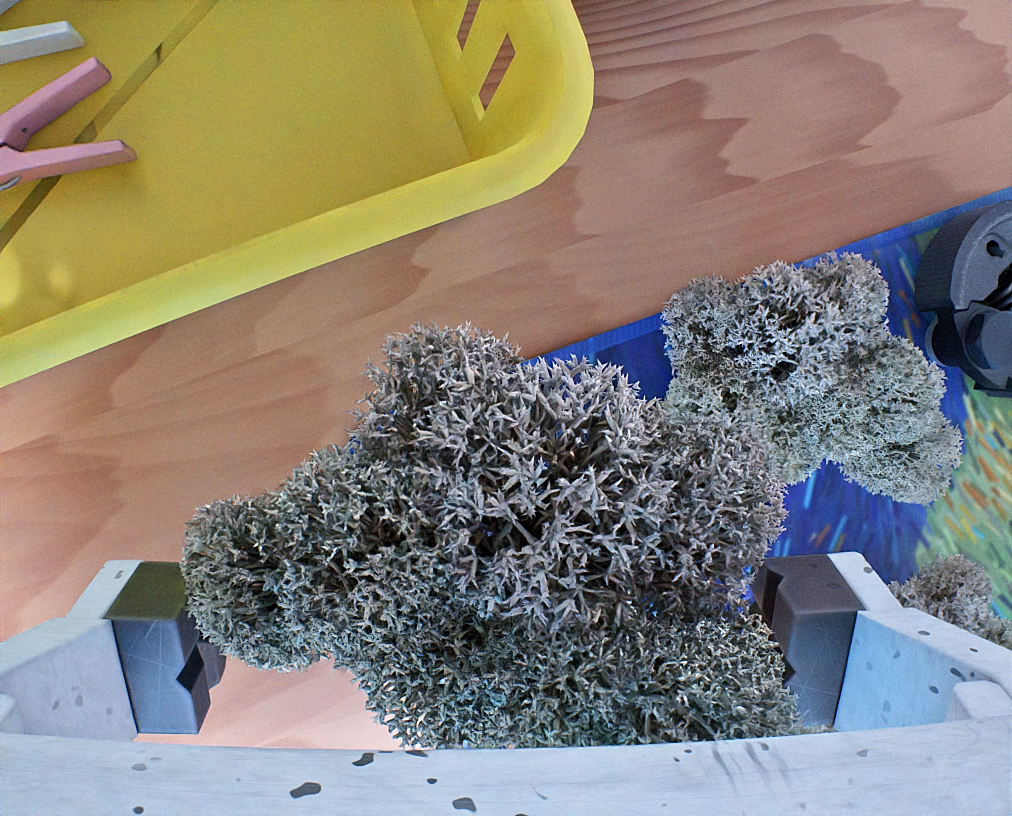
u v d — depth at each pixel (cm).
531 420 10.3
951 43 23.2
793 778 6.4
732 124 22.5
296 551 10.0
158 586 10.8
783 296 18.6
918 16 23.1
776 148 22.7
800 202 22.8
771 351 19.0
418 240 21.7
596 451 10.1
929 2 23.1
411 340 10.6
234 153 20.8
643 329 22.3
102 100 20.4
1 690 8.7
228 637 10.0
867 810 6.1
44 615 20.9
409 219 12.9
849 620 10.4
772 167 22.7
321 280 21.5
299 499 9.9
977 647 9.3
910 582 21.1
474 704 10.7
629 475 9.6
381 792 6.4
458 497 9.4
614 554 9.4
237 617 10.3
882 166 23.1
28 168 19.1
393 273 21.7
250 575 9.6
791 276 19.5
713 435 10.3
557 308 22.2
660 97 22.3
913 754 6.6
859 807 6.1
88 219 20.5
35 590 20.9
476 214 21.9
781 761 6.7
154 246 20.7
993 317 20.6
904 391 19.0
